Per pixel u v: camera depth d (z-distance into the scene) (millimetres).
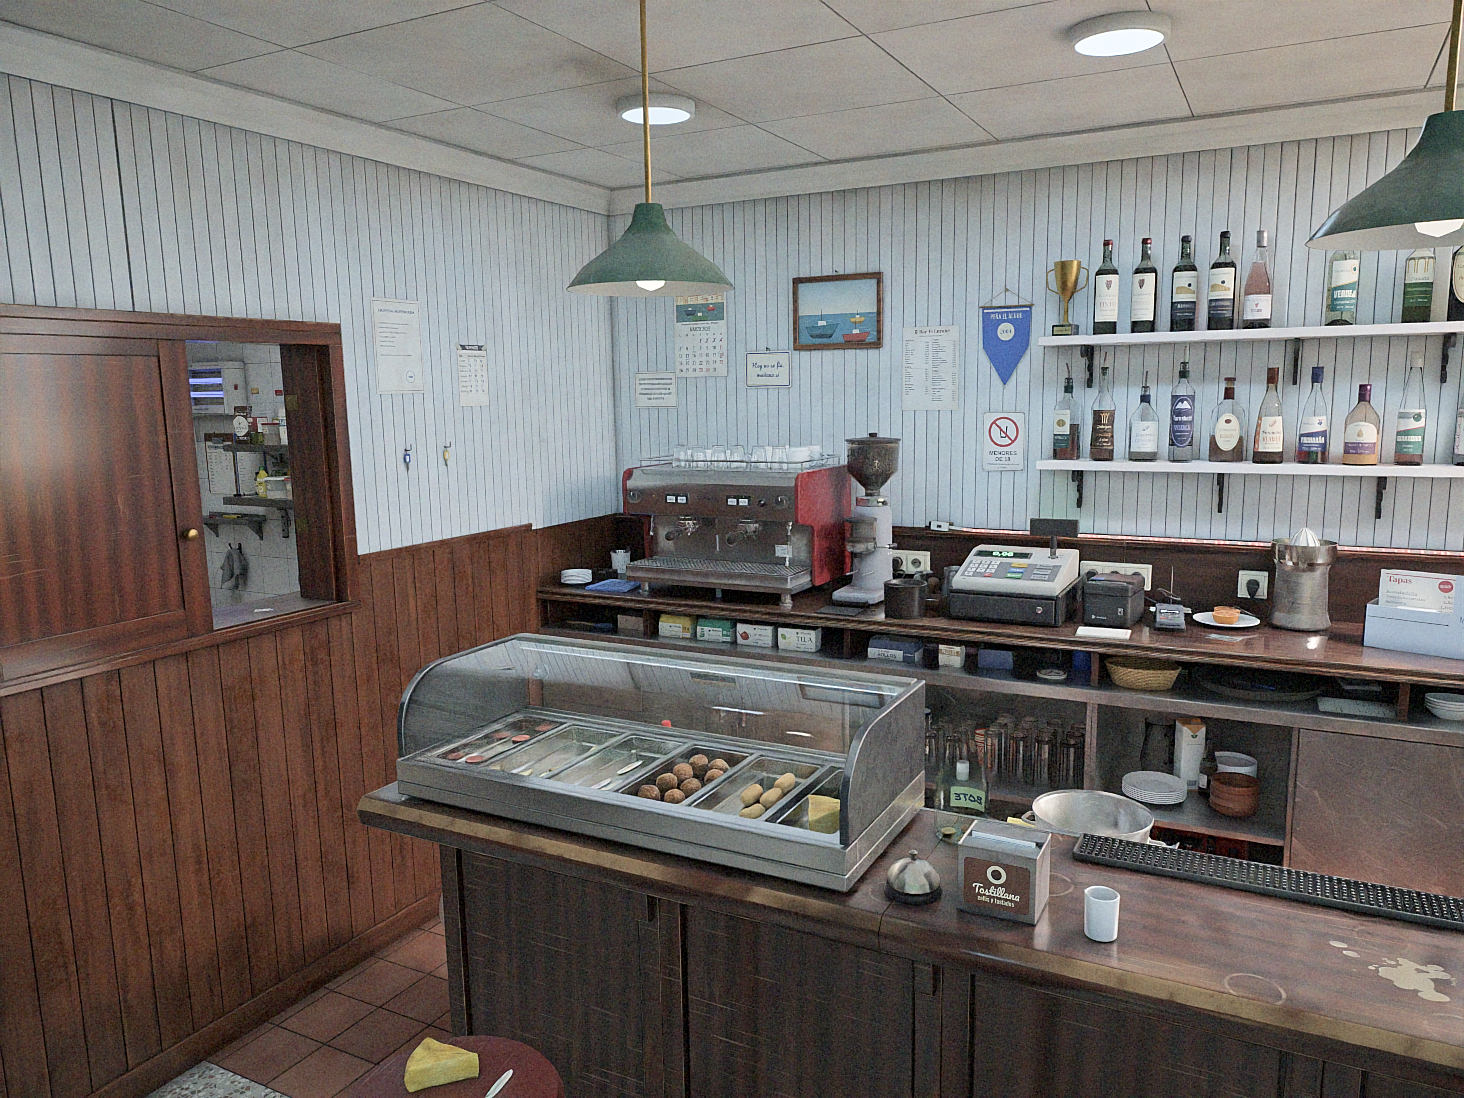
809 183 3881
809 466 3825
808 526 3742
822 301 3946
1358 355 3182
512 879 2101
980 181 3620
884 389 3891
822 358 3987
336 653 3227
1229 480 3399
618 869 1699
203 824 2860
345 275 3171
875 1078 1778
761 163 3801
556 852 1758
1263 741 3459
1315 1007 1263
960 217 3670
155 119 2624
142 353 2599
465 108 3001
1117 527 3580
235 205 2833
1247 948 1398
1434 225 1228
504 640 2185
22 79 2350
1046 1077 1634
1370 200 1202
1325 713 2884
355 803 3329
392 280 3335
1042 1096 1642
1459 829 2750
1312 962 1362
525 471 3969
